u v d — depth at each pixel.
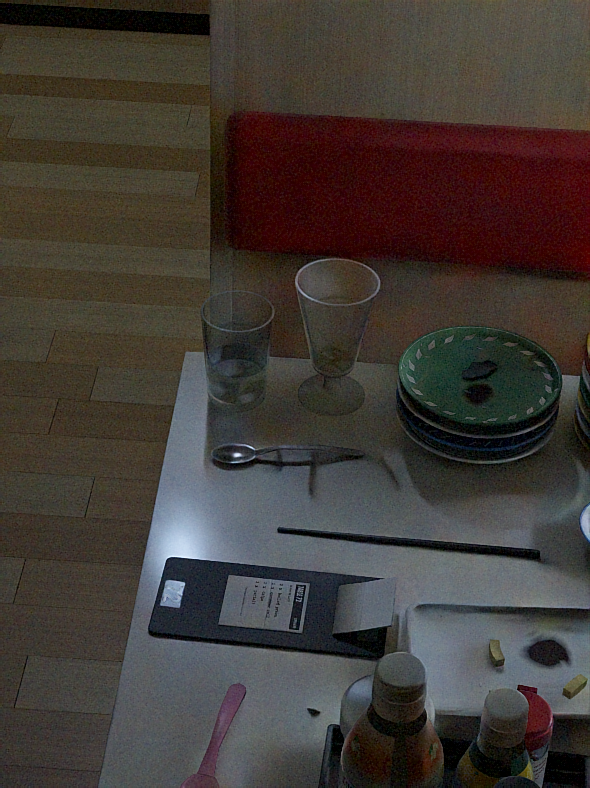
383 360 2.112
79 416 2.673
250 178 1.902
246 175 1.900
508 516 1.450
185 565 1.384
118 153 3.361
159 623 1.329
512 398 1.490
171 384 2.748
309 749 1.234
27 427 2.646
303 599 1.355
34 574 2.378
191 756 1.225
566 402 1.584
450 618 1.330
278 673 1.294
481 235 1.926
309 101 1.898
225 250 2.025
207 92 3.587
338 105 1.899
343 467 1.496
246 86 1.892
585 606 1.363
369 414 1.560
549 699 1.271
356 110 1.901
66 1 3.776
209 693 1.275
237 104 1.906
